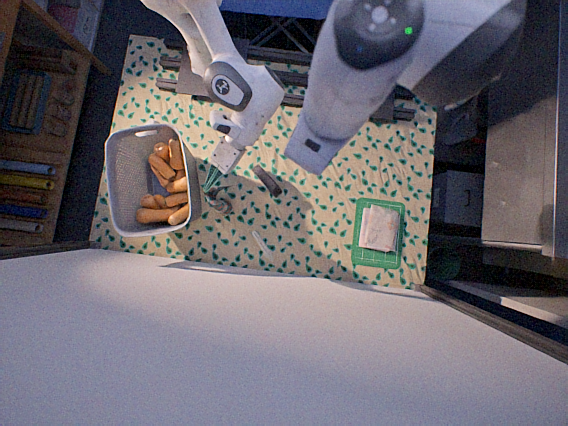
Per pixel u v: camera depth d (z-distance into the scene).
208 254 0.995
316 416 0.259
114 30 1.874
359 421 0.260
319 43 0.198
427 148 1.038
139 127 0.815
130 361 0.310
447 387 0.343
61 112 1.534
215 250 0.997
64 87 1.592
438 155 1.594
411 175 1.027
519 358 0.469
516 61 1.045
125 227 0.815
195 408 0.249
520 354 0.489
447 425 0.271
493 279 1.707
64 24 1.745
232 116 0.563
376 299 0.767
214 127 0.541
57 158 1.579
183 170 0.973
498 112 1.104
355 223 1.006
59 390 0.249
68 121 1.602
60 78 1.629
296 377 0.321
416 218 1.011
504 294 1.204
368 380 0.335
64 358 0.299
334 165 1.031
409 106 1.055
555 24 0.898
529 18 1.011
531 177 0.916
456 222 1.456
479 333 0.580
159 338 0.373
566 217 0.818
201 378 0.295
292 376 0.322
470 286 1.328
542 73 0.926
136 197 0.908
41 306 0.427
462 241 1.236
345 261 0.994
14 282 0.521
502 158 1.052
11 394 0.237
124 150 0.876
